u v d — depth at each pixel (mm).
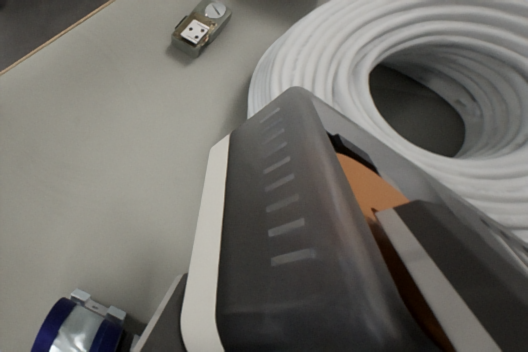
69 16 1464
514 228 104
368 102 135
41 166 238
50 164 236
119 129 227
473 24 131
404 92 175
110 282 191
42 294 203
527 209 105
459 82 148
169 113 218
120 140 223
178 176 200
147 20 253
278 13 217
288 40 155
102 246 201
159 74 232
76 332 146
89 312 163
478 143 137
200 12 223
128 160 216
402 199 66
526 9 124
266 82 155
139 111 226
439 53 143
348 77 141
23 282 210
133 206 203
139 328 177
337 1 155
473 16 130
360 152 78
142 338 61
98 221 208
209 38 217
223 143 102
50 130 247
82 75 255
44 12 1532
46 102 258
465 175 115
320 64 142
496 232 74
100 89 245
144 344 58
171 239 188
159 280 183
